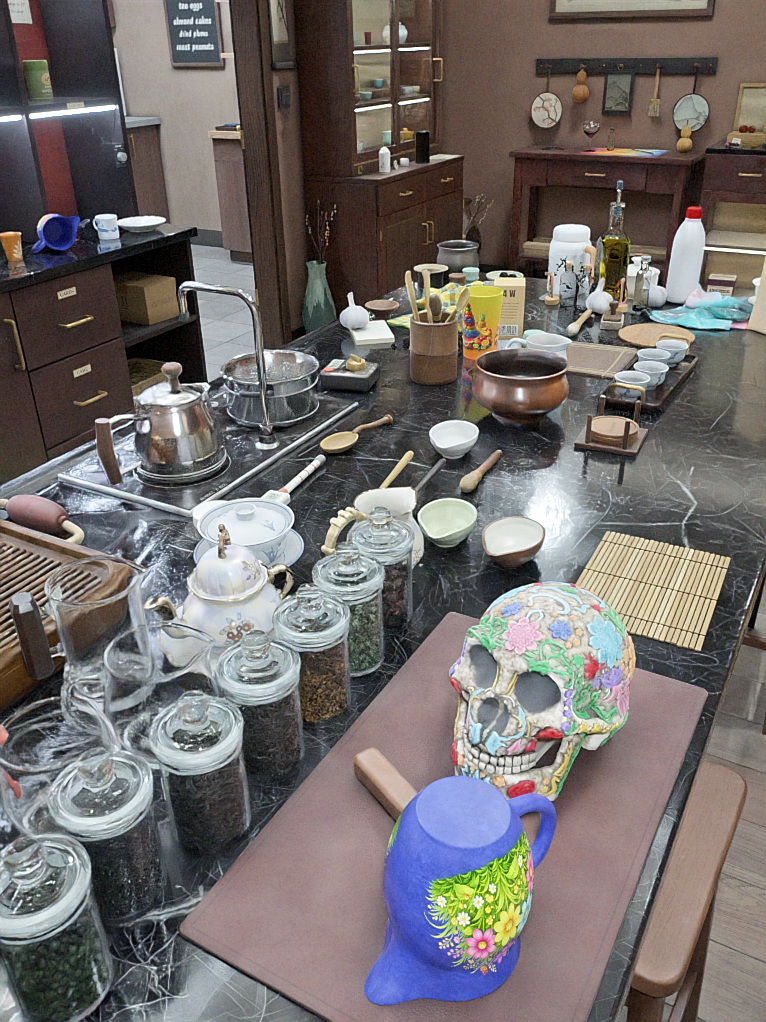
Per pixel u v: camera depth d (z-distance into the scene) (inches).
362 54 172.55
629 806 27.93
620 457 50.86
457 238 191.93
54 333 97.66
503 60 196.36
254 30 145.59
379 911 24.79
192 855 26.80
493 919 21.01
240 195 227.48
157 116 249.36
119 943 24.25
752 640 74.38
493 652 27.29
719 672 33.82
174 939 24.32
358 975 23.13
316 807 28.17
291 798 28.53
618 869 25.86
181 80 240.21
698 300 75.75
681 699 32.31
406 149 177.40
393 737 30.89
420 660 34.64
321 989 22.81
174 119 246.94
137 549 42.89
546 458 50.95
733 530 43.26
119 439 54.70
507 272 88.01
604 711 27.94
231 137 219.80
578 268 79.64
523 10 189.82
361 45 163.43
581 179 187.09
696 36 176.09
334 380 60.81
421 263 179.88
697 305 75.28
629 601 37.93
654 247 194.52
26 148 100.74
